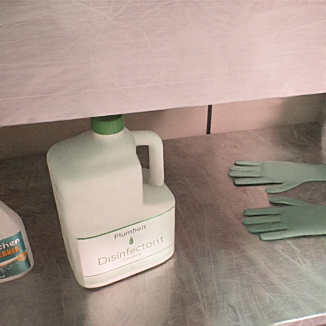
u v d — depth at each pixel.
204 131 1.100
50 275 0.679
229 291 0.650
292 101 1.109
